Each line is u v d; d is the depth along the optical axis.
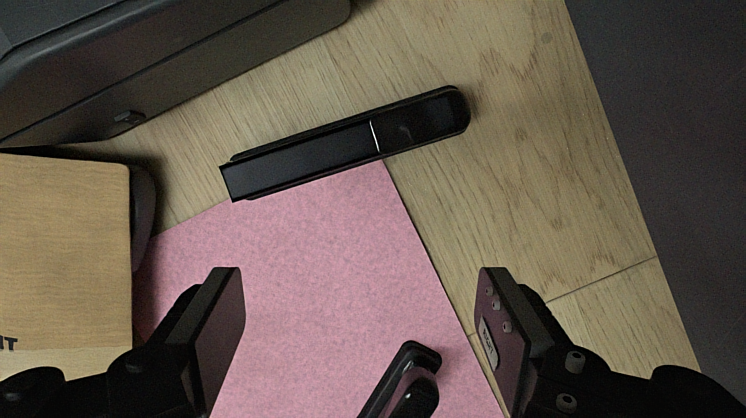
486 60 0.350
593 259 0.383
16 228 0.326
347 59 0.353
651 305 0.391
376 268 0.387
